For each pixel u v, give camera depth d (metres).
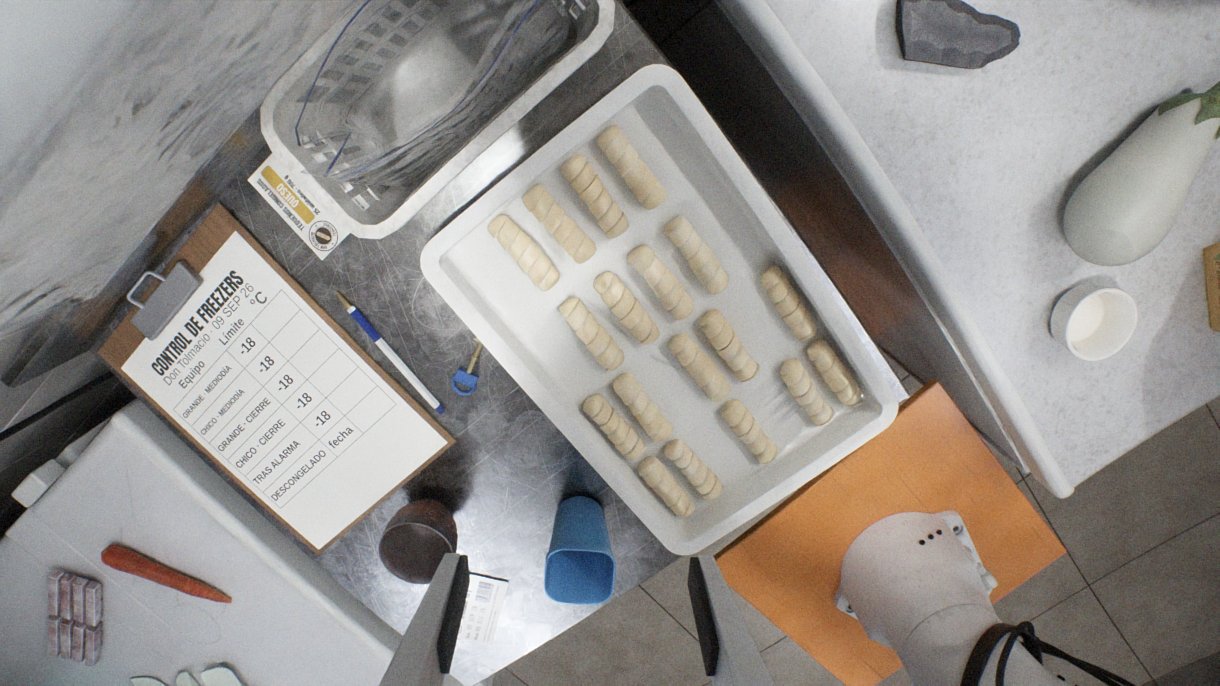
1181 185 0.452
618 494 0.605
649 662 1.871
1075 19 0.474
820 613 0.767
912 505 0.714
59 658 0.796
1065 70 0.487
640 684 1.903
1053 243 0.536
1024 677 0.495
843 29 0.483
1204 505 1.677
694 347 0.581
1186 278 0.544
